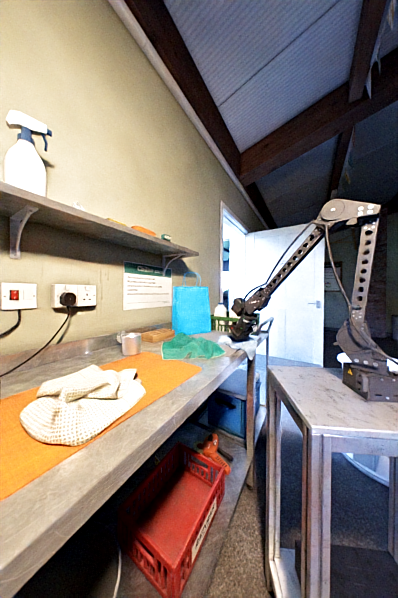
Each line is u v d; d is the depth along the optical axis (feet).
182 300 3.467
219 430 4.264
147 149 3.458
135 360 2.163
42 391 1.219
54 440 0.940
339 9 4.039
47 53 2.142
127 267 3.096
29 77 2.008
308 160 8.434
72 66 2.366
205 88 4.851
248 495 3.265
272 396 2.161
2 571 0.543
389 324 15.379
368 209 1.603
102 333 2.744
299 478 3.570
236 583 2.277
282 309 8.159
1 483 0.773
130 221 3.149
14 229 1.907
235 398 4.090
